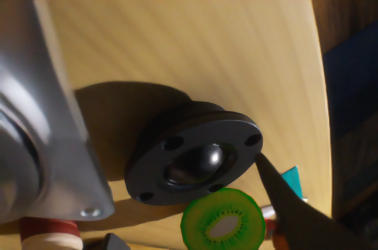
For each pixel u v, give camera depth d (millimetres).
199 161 127
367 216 6160
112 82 106
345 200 4877
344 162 2987
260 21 108
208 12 97
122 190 165
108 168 145
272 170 82
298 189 283
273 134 177
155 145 110
